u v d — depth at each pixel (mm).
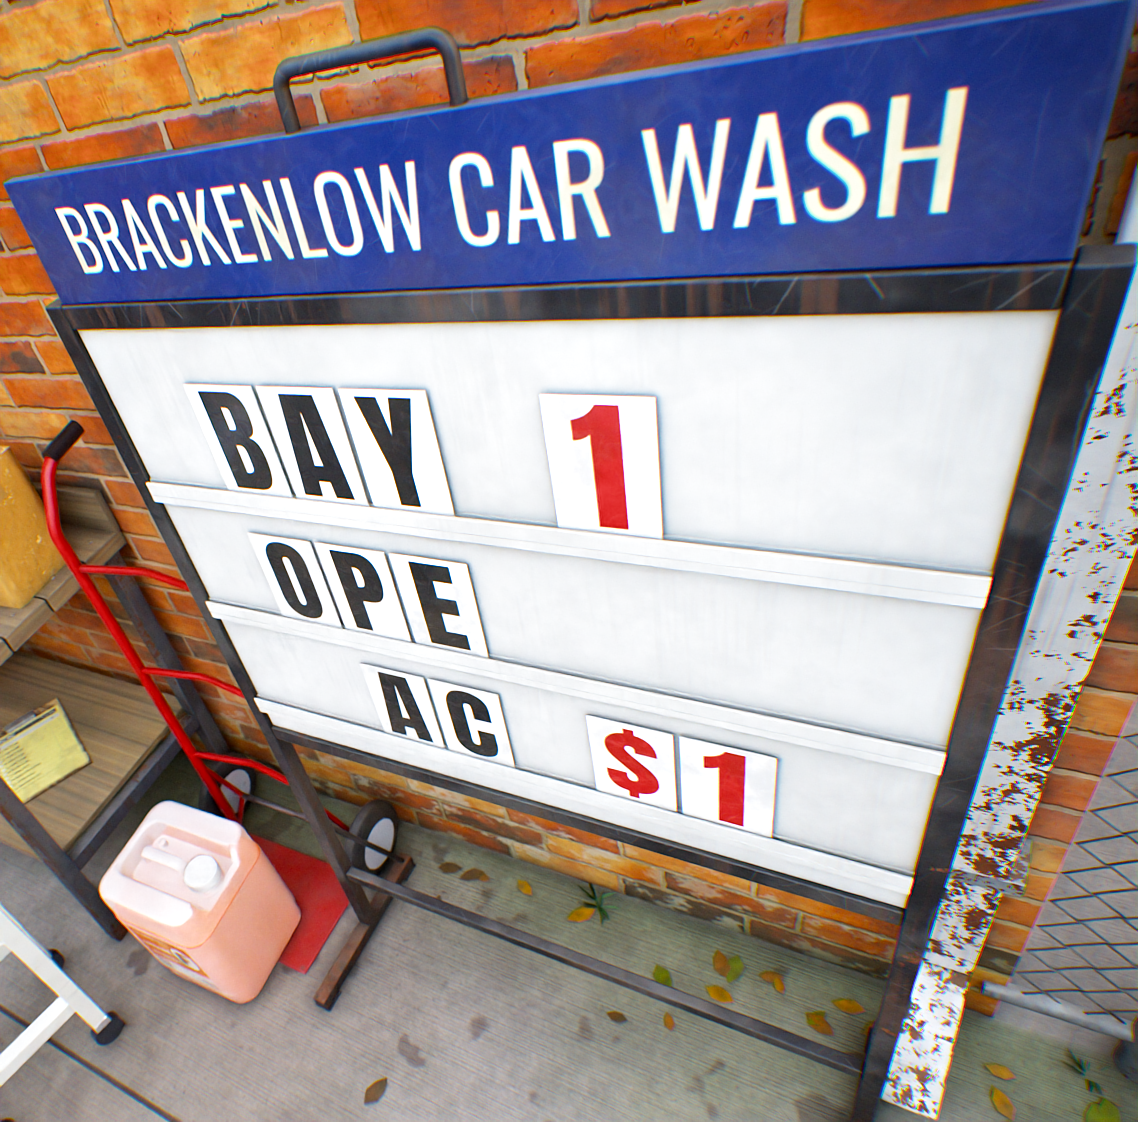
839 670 872
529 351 802
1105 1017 1451
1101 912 1669
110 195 921
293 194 809
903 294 613
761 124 590
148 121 1192
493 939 1970
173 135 1187
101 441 1773
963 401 648
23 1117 1982
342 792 2329
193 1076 1939
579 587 973
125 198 913
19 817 1915
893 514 734
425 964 1973
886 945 1610
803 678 902
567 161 668
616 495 855
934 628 787
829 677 884
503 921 1994
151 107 1174
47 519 1690
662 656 981
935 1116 1428
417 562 1072
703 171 626
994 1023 1591
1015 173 541
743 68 573
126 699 2408
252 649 1440
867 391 677
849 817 1007
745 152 605
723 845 1162
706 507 820
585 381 794
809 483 753
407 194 752
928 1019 1454
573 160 665
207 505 1204
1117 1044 1514
